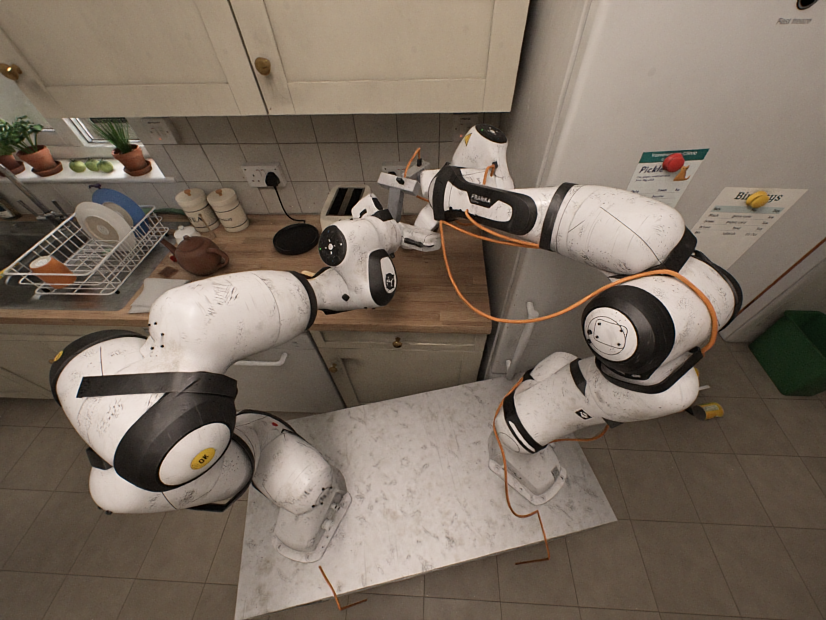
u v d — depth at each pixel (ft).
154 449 0.952
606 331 1.253
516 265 2.783
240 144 4.014
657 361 1.221
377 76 2.521
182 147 4.076
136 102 2.721
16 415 6.069
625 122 1.701
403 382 4.653
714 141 1.752
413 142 3.904
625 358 1.243
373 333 3.738
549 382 1.944
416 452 3.115
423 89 2.552
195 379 1.066
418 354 3.998
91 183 4.529
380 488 2.927
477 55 2.391
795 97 1.581
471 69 2.458
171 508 1.322
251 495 2.921
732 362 6.340
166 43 2.422
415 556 2.610
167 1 2.240
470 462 3.044
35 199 4.306
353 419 3.337
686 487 5.007
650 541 4.596
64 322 3.660
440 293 3.673
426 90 2.556
